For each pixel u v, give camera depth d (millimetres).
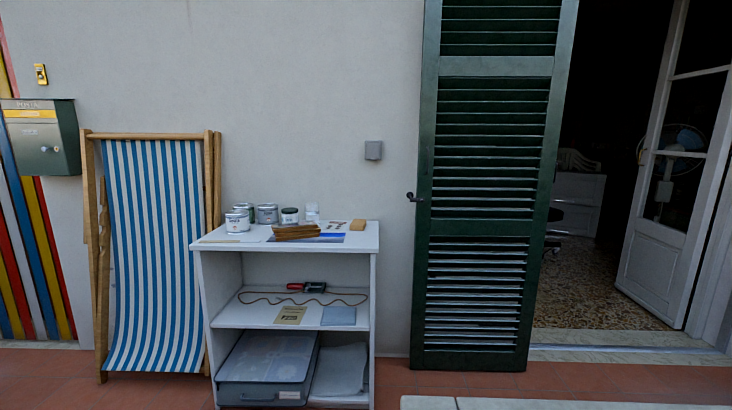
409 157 1472
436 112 1330
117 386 1522
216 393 1325
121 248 1525
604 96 6019
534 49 1272
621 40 5052
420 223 1439
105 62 1413
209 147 1408
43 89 1449
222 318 1335
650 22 4222
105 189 1501
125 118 1468
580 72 6744
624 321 2070
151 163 1461
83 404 1422
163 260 1525
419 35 1350
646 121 4954
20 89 1452
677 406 436
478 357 1598
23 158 1430
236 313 1372
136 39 1387
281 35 1366
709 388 1535
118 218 1506
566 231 3795
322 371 1522
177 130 1474
